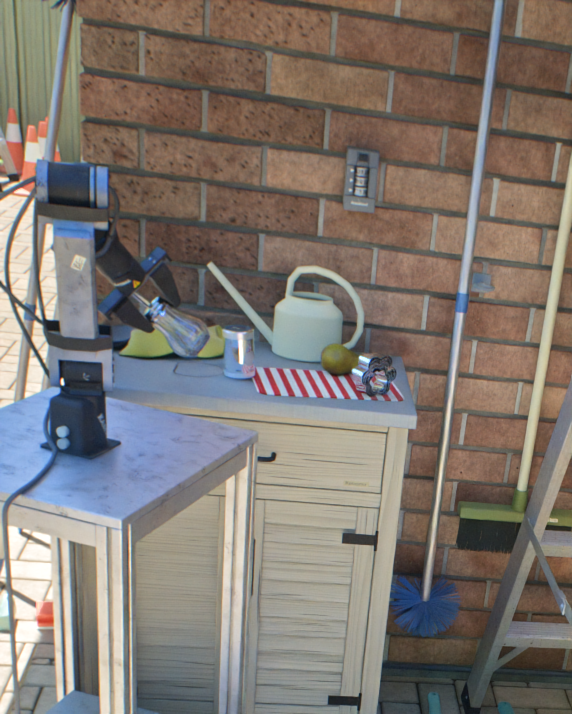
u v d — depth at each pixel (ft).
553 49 7.412
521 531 8.048
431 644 9.482
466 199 7.772
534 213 7.876
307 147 7.484
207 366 7.300
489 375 8.404
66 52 8.082
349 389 7.286
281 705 8.016
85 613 7.425
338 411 6.950
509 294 8.136
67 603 7.119
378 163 7.439
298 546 7.465
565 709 9.523
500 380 8.468
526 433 8.475
